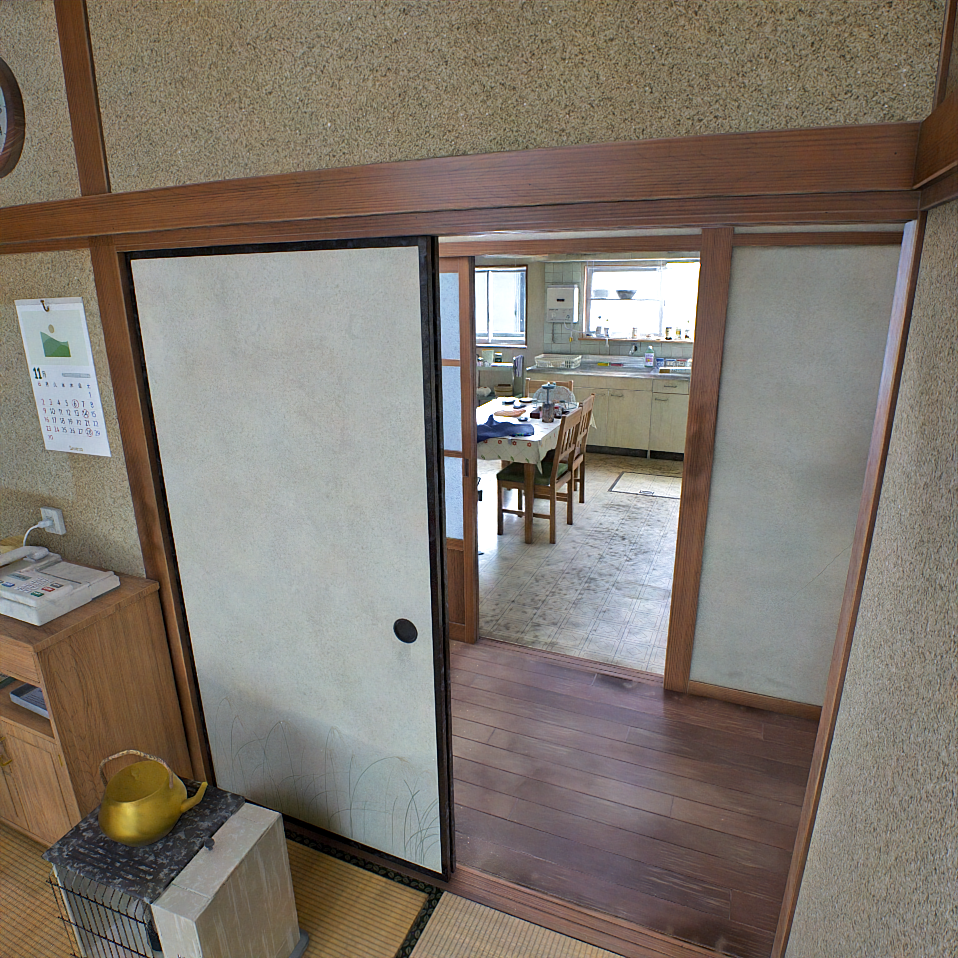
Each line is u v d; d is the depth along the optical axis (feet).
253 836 4.693
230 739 6.657
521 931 5.482
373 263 4.473
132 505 6.175
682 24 3.325
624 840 6.385
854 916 2.881
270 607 5.848
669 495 16.537
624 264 20.127
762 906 5.639
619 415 19.752
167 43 4.594
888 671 2.916
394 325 4.544
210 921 4.222
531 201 3.812
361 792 6.073
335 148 4.306
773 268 6.895
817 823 4.150
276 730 6.312
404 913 5.659
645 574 12.184
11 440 6.690
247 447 5.415
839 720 3.906
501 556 13.071
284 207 4.488
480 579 12.086
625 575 12.157
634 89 3.504
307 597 5.625
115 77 4.862
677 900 5.730
